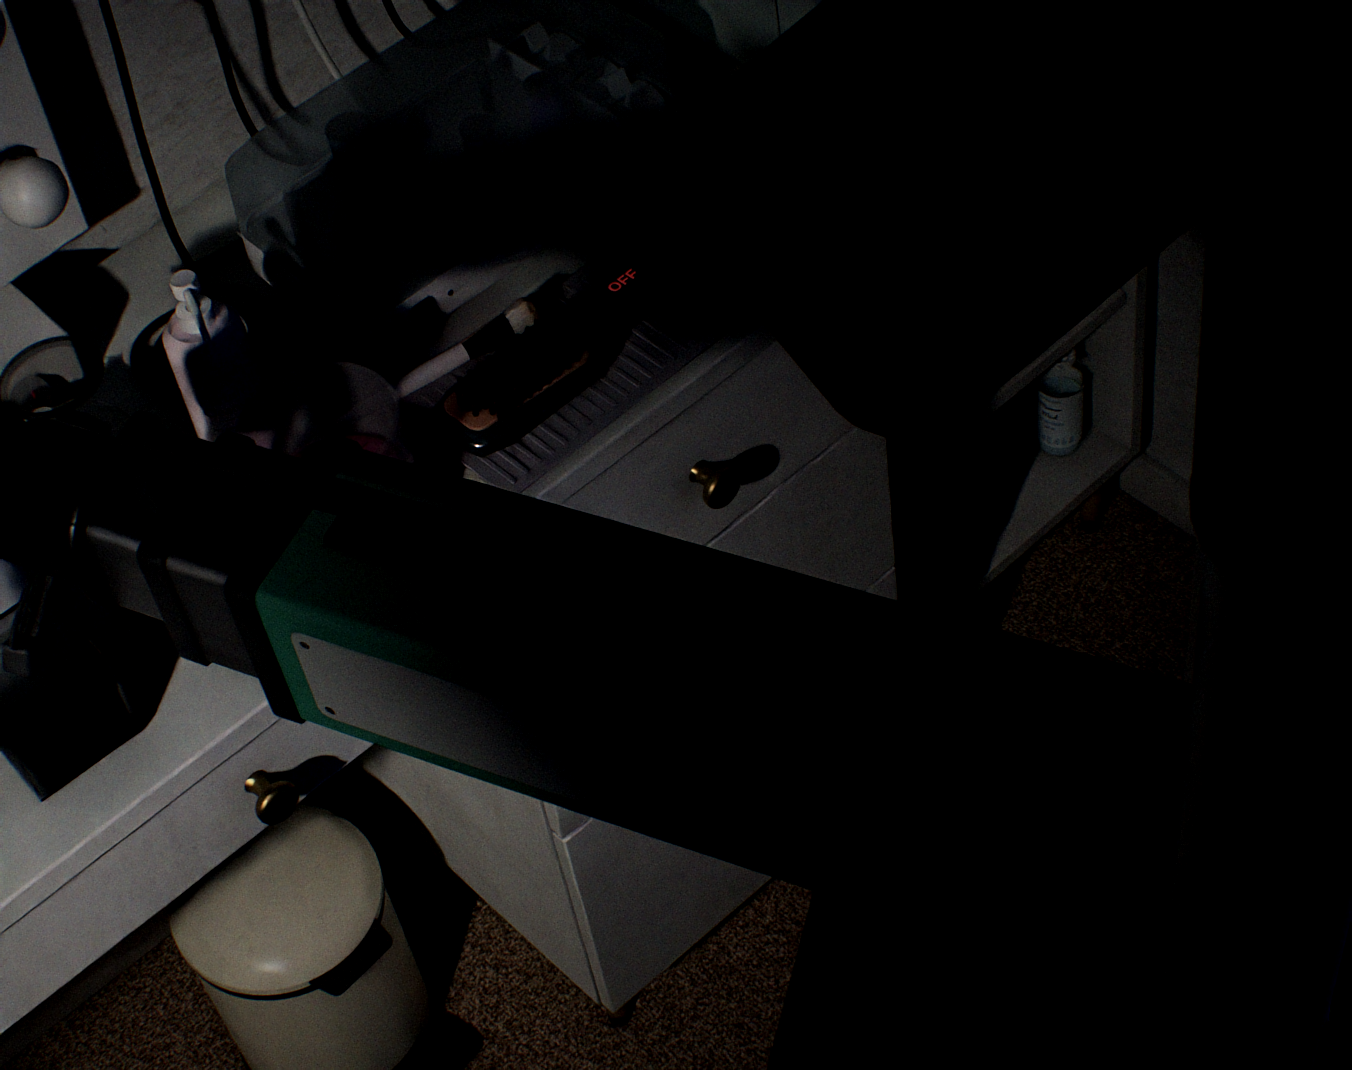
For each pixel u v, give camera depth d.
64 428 1.095
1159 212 0.389
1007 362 0.394
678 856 1.927
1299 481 0.468
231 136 1.783
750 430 1.669
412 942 2.202
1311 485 0.467
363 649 0.983
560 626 0.961
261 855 1.953
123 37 1.659
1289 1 0.375
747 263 0.392
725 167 0.387
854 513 1.830
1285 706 0.528
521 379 1.526
